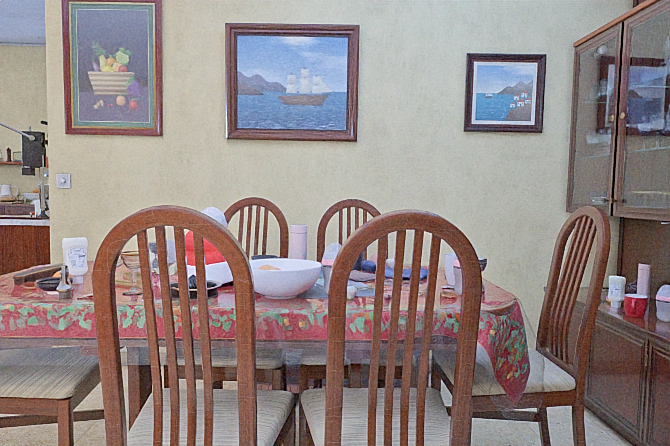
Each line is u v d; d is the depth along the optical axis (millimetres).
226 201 2949
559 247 1908
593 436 2243
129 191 2954
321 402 1420
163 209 960
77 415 1897
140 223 967
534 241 2939
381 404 1407
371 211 2289
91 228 2973
